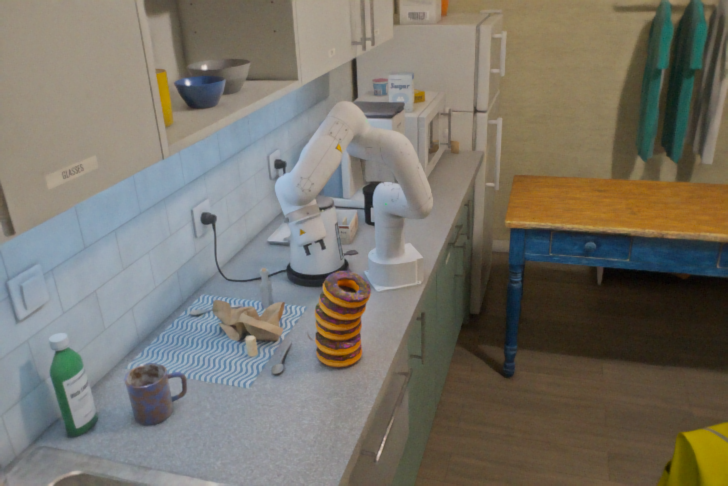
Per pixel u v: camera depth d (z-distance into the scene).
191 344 1.548
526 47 3.505
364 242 2.048
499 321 3.296
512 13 3.454
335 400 1.332
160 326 1.632
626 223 2.464
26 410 1.231
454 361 2.995
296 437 1.236
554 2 3.373
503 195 3.890
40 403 1.264
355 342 1.423
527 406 2.682
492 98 2.996
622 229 2.424
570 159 3.685
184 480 1.141
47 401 1.282
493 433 2.543
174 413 1.317
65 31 0.810
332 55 1.746
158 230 1.596
